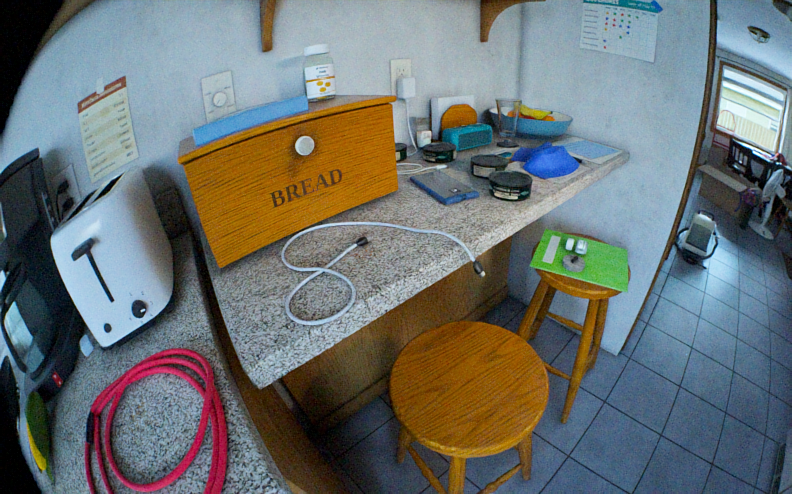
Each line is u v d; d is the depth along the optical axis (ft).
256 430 0.805
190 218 1.754
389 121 1.705
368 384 3.853
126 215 0.775
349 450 3.377
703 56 2.019
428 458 3.352
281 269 1.350
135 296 0.856
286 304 1.138
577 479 3.014
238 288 1.232
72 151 0.796
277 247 1.506
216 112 1.587
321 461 2.378
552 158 2.337
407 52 2.483
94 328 0.704
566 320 4.172
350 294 1.216
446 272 1.484
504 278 5.385
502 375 2.026
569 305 4.844
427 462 3.308
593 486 2.906
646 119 2.858
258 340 0.999
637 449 3.203
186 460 0.561
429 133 2.823
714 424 3.208
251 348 0.965
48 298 0.663
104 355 0.791
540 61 3.418
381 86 2.483
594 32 2.741
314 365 3.053
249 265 1.377
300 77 1.941
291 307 1.147
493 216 1.737
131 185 0.848
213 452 0.608
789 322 4.523
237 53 1.498
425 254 1.438
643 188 3.254
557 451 3.354
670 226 3.176
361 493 2.929
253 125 1.236
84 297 0.639
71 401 0.521
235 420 0.730
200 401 0.756
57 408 0.437
